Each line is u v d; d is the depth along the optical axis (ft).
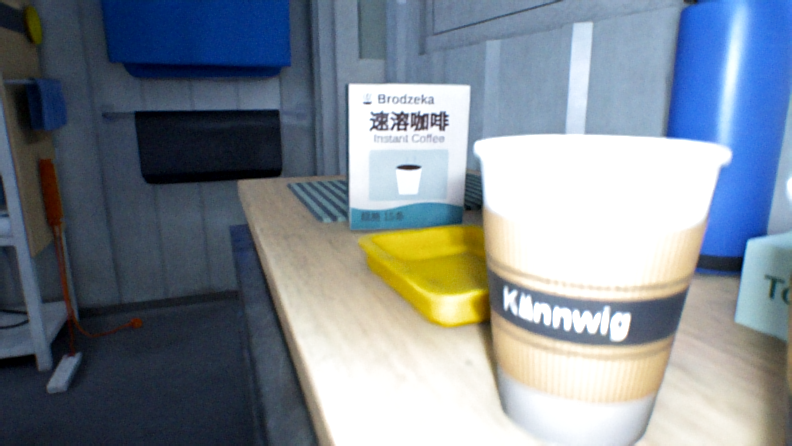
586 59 2.184
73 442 4.813
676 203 0.534
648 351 0.594
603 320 0.572
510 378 0.677
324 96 7.552
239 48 7.023
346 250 1.482
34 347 5.977
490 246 0.654
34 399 5.501
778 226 1.504
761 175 1.196
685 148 0.687
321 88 7.624
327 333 0.965
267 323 1.293
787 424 0.399
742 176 1.194
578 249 0.552
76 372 6.036
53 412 5.272
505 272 0.628
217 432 4.946
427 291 0.947
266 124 7.394
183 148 7.102
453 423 0.699
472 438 0.668
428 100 1.601
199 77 7.174
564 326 0.588
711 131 1.199
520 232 0.588
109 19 6.432
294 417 0.915
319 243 1.554
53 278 7.265
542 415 0.647
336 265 1.352
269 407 0.944
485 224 0.662
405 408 0.733
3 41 5.450
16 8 5.927
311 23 7.580
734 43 1.141
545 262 0.576
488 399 0.753
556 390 0.621
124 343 6.740
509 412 0.700
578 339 0.587
